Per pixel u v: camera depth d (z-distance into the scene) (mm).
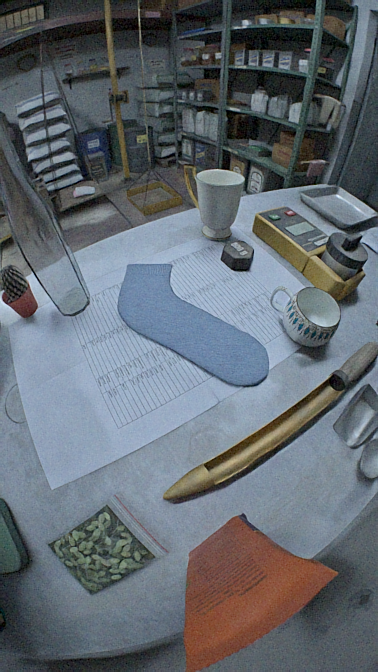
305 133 1367
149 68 1807
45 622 117
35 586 149
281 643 76
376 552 125
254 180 1776
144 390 294
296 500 222
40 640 93
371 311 361
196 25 1085
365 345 299
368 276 408
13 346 324
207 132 1877
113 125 2135
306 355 318
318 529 199
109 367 309
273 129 1586
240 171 1846
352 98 835
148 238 447
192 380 301
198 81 1578
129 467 247
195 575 108
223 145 1739
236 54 942
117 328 340
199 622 58
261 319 347
